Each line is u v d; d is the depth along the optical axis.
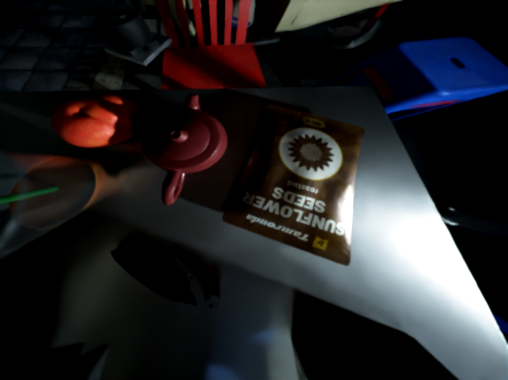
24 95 0.238
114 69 1.137
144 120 0.218
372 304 0.141
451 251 0.155
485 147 0.870
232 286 0.147
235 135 0.207
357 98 0.226
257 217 0.155
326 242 0.147
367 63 0.598
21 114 0.225
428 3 1.382
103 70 1.135
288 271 0.151
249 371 0.126
